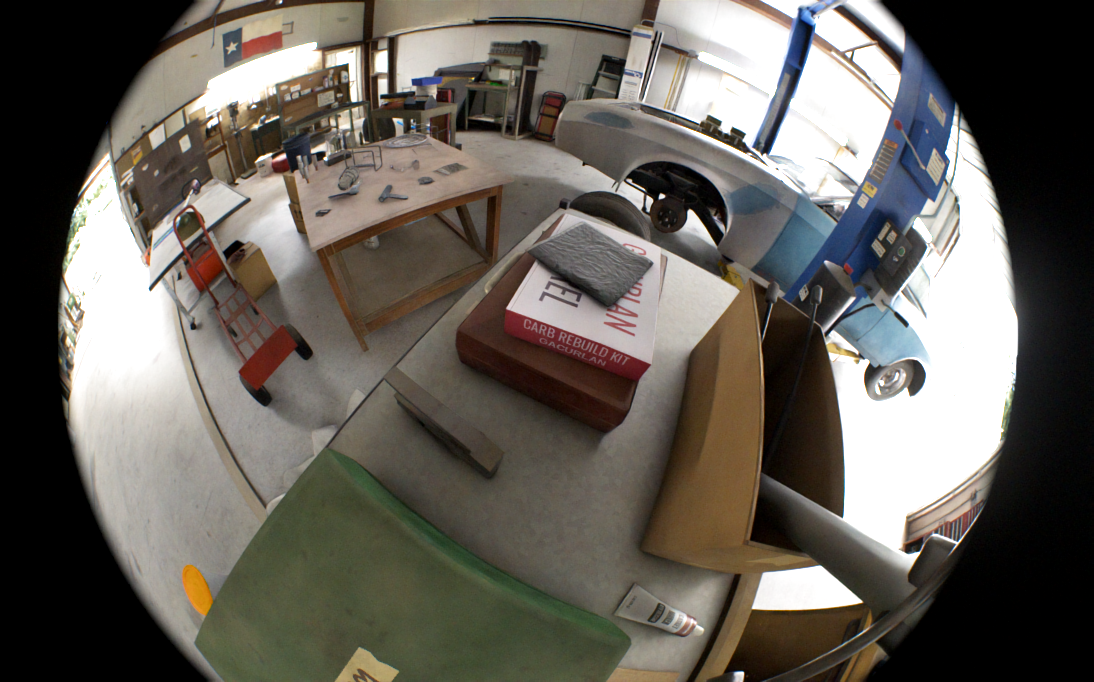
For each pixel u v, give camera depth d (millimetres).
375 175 1299
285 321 1566
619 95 3117
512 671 130
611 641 154
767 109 2088
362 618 137
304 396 1305
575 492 368
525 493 360
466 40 3515
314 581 145
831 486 206
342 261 1295
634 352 362
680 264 747
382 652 120
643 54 2572
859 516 1085
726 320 429
